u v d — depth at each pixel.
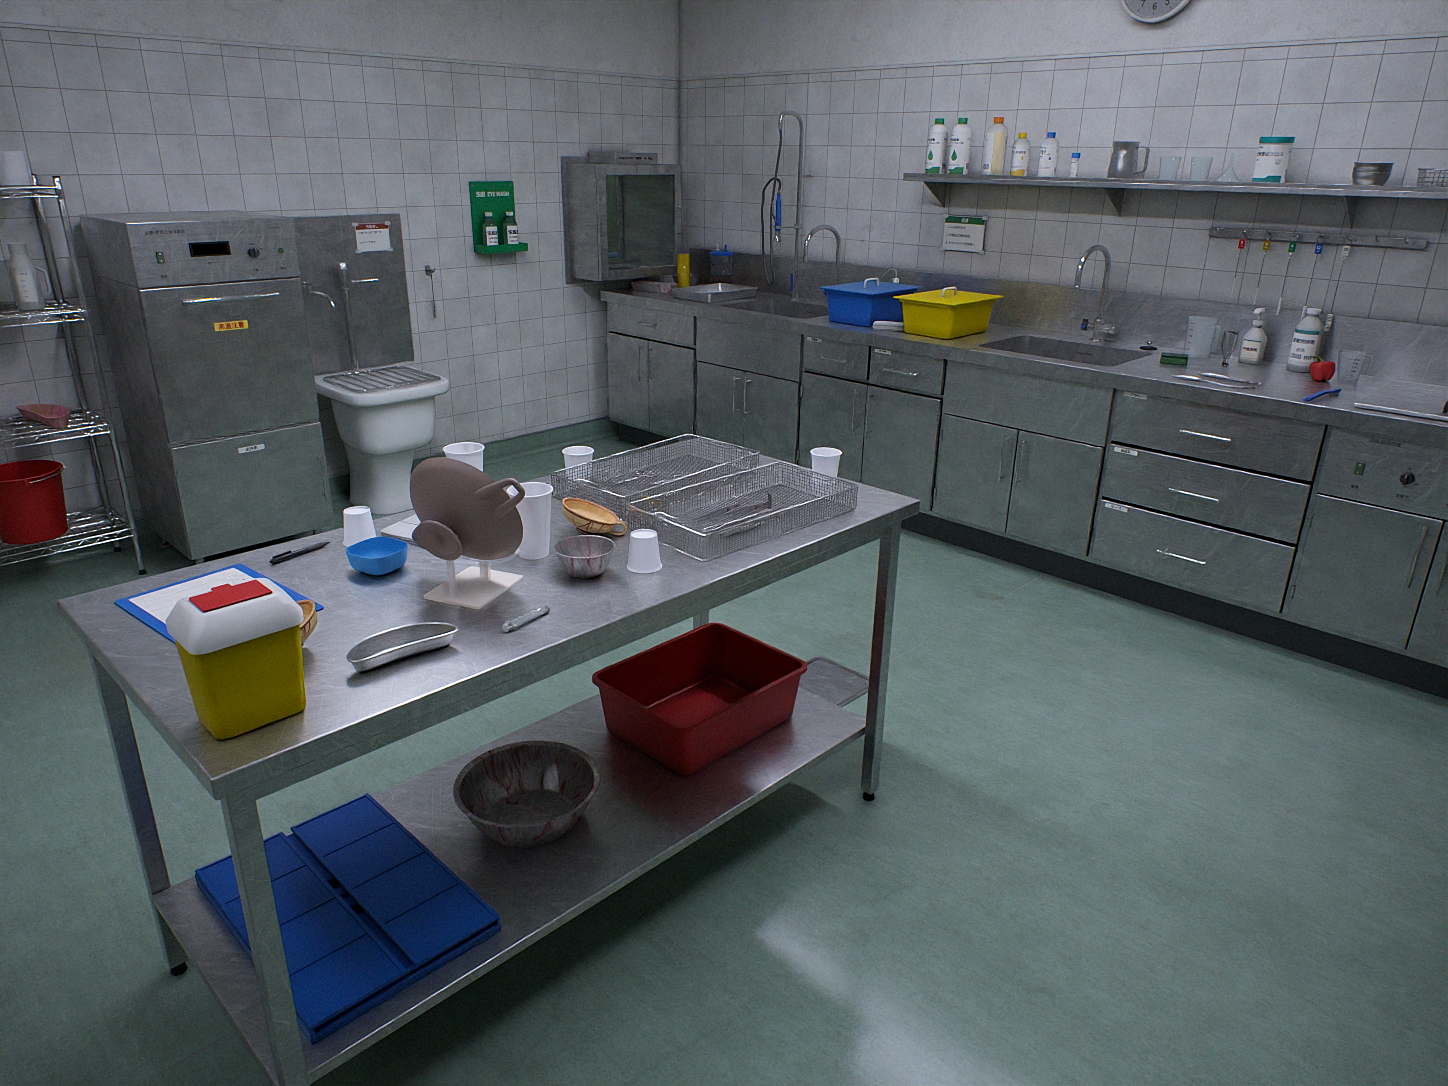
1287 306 3.729
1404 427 2.957
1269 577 3.366
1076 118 4.109
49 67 3.590
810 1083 1.818
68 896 2.247
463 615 1.708
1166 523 3.572
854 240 5.049
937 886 2.313
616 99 5.363
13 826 2.475
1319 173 3.551
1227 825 2.539
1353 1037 1.929
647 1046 1.889
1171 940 2.162
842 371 4.450
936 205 4.669
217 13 3.921
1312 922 2.219
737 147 5.445
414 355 4.920
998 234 4.483
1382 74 3.352
